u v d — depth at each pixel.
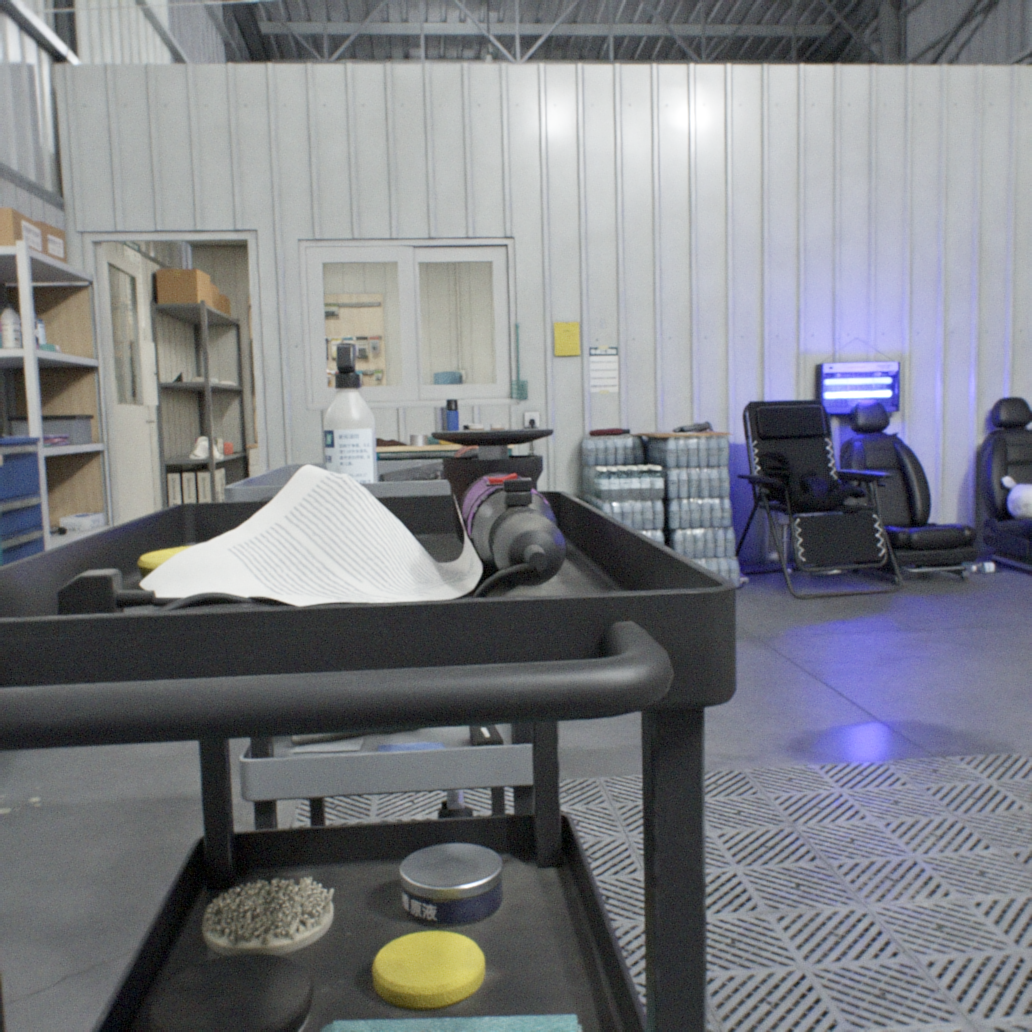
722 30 14.003
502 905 1.062
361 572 0.808
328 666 0.482
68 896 2.178
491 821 1.174
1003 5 10.193
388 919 1.039
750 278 6.304
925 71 6.279
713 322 6.309
